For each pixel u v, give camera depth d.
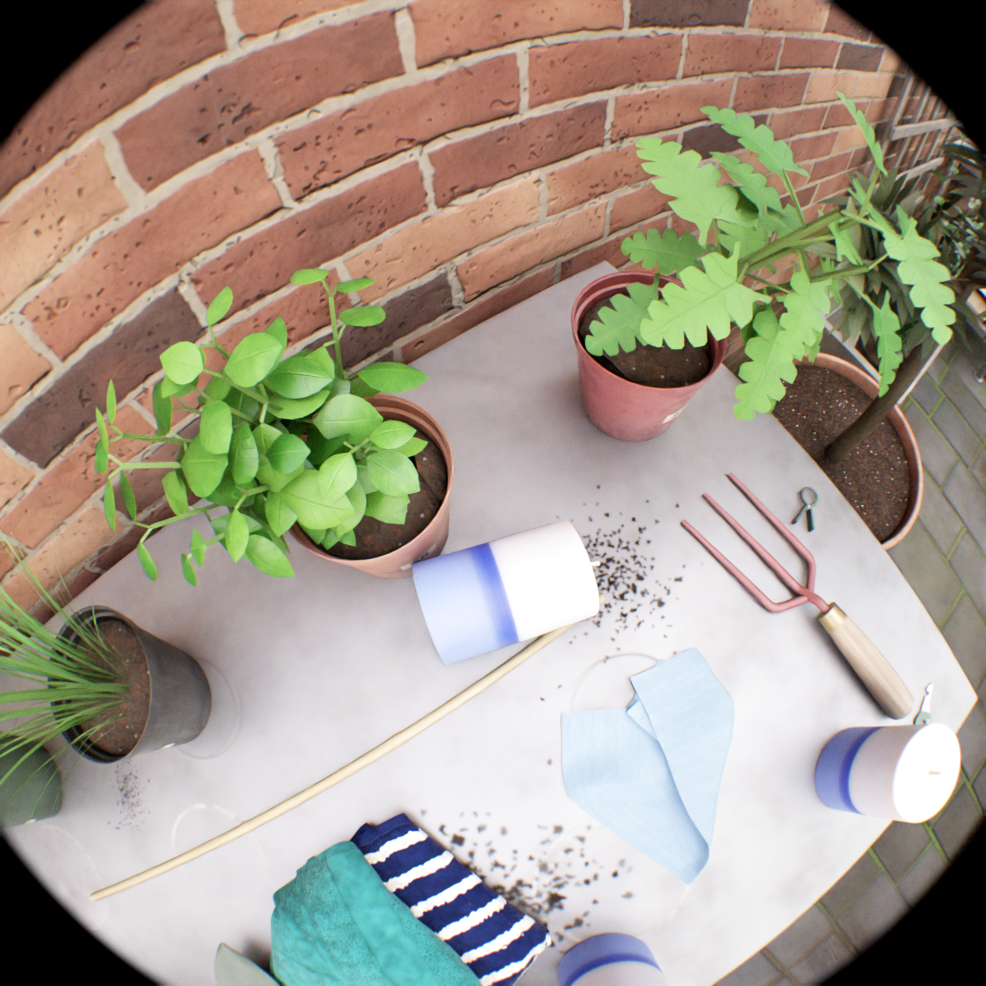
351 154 0.315
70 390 0.305
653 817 0.330
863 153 0.745
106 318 0.288
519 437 0.465
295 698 0.384
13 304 0.222
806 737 0.343
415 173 0.361
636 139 0.452
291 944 0.264
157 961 0.266
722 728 0.342
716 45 0.369
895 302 0.390
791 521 0.419
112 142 0.196
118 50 0.150
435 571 0.348
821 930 0.785
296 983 0.251
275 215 0.320
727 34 0.358
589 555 0.420
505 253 0.501
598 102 0.386
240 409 0.257
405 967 0.239
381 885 0.286
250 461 0.212
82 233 0.228
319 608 0.414
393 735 0.365
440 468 0.357
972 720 0.952
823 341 1.220
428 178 0.373
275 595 0.420
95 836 0.322
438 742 0.367
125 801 0.340
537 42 0.301
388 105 0.295
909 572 1.165
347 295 0.428
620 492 0.440
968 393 1.393
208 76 0.203
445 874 0.305
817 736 0.342
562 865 0.322
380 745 0.362
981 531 1.183
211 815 0.341
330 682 0.389
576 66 0.338
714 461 0.446
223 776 0.356
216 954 0.262
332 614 0.411
